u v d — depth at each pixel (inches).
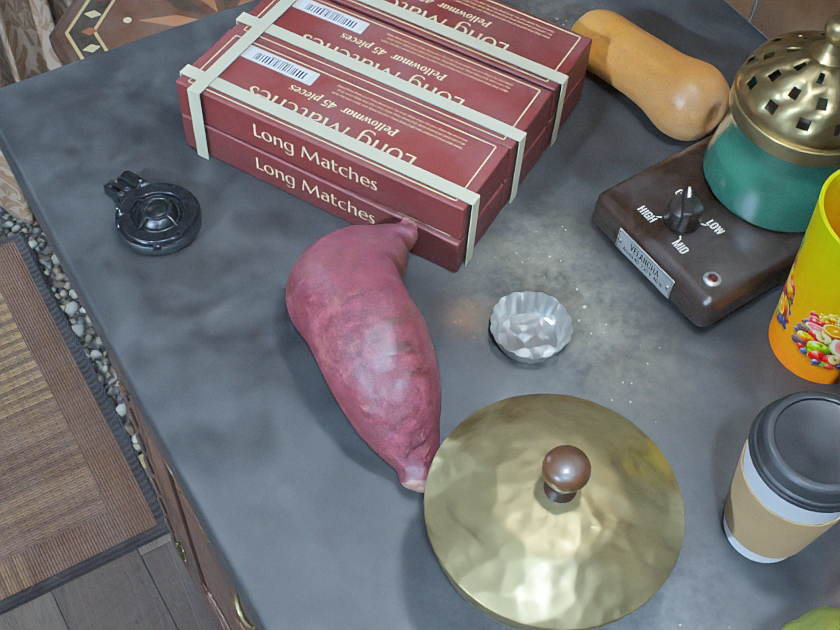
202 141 30.10
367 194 28.36
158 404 26.03
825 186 24.48
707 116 30.69
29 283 70.81
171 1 54.48
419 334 24.44
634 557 21.05
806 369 27.07
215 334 27.26
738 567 24.40
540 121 29.61
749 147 27.30
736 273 27.43
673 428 26.40
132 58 32.78
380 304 24.29
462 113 28.74
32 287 70.64
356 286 24.55
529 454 21.89
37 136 30.77
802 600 24.02
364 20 30.71
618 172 31.12
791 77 25.68
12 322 69.01
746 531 23.39
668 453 25.99
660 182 29.07
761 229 28.31
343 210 29.24
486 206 28.58
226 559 23.99
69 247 28.57
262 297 27.98
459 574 20.95
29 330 68.73
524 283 28.68
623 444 22.47
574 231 29.78
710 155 28.80
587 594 20.65
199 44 33.28
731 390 27.11
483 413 23.01
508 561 20.81
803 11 32.82
